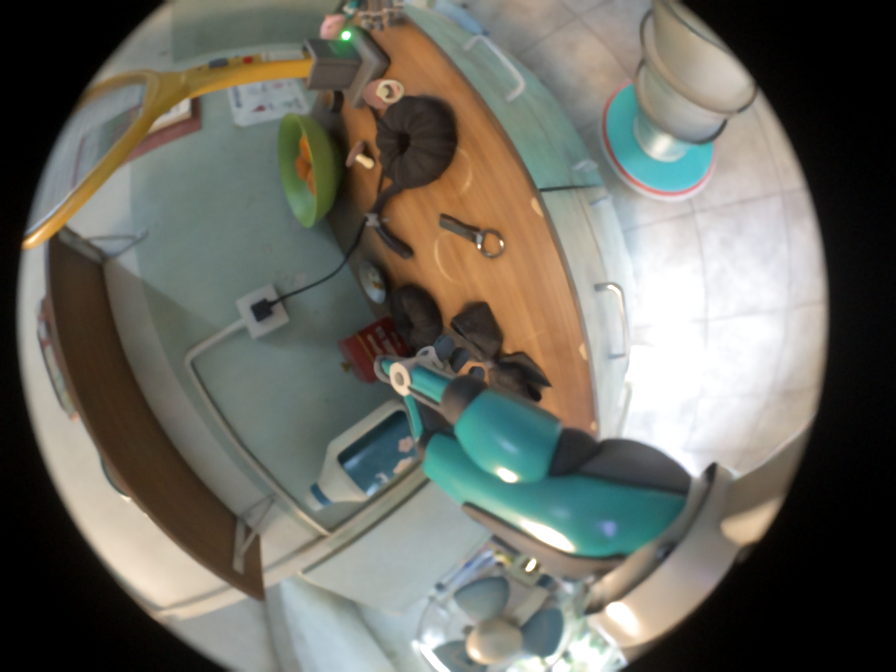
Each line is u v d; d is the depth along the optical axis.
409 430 0.417
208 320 0.343
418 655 0.886
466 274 0.274
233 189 0.376
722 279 0.356
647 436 0.777
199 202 0.329
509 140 0.165
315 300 0.477
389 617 1.655
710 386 0.462
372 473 0.357
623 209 0.577
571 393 0.230
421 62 0.154
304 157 0.330
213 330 0.348
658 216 0.486
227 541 0.200
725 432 0.383
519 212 0.187
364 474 0.351
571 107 0.507
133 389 0.204
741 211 0.217
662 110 0.122
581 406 0.224
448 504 0.628
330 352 0.484
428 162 0.194
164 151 0.250
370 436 0.404
